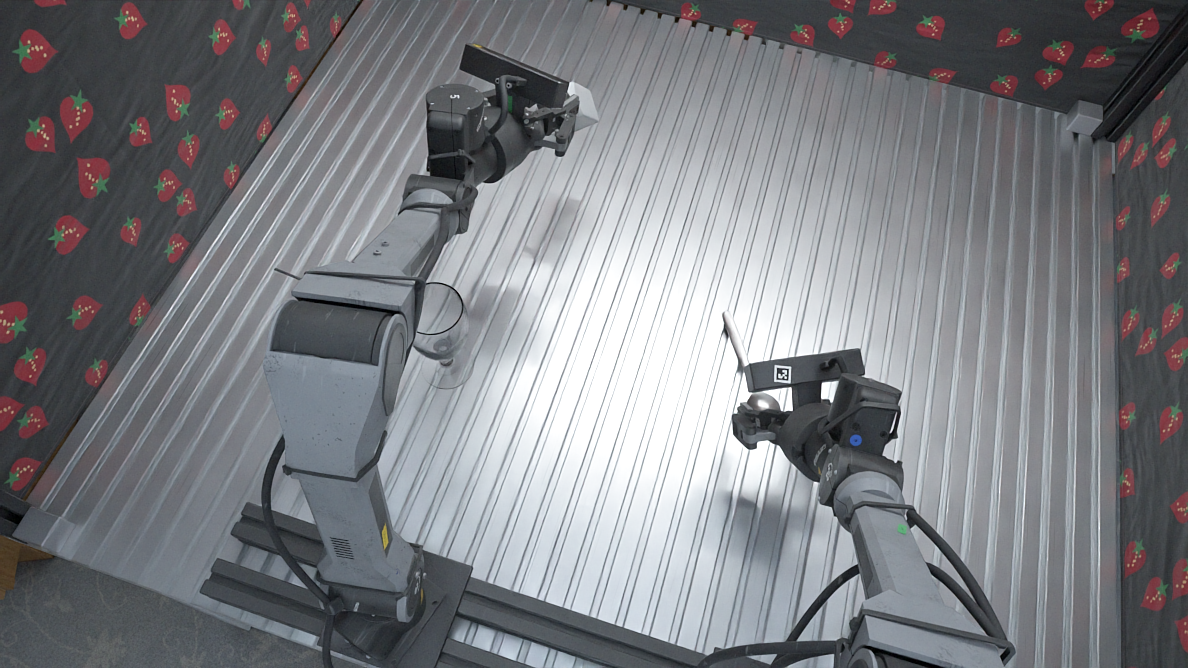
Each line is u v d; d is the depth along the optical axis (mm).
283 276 1091
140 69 919
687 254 1136
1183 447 896
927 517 966
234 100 1105
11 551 1470
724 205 1181
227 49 1059
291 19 1181
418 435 989
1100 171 1245
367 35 1320
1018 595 926
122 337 1021
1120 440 1023
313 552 876
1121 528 967
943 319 1102
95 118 875
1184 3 1095
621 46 1332
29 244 837
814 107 1284
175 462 959
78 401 976
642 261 1127
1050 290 1148
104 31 852
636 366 1048
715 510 960
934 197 1206
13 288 833
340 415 539
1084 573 941
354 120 1230
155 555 910
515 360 1044
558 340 1061
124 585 1583
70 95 833
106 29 854
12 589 1460
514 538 933
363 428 542
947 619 479
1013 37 1216
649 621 907
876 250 1153
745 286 1114
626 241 1142
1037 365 1074
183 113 1012
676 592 912
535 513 949
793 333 1083
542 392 1024
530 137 892
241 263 1098
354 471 553
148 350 1038
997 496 984
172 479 955
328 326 536
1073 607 921
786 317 1093
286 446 551
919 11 1228
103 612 1557
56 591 1571
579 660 884
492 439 1003
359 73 1278
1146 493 938
